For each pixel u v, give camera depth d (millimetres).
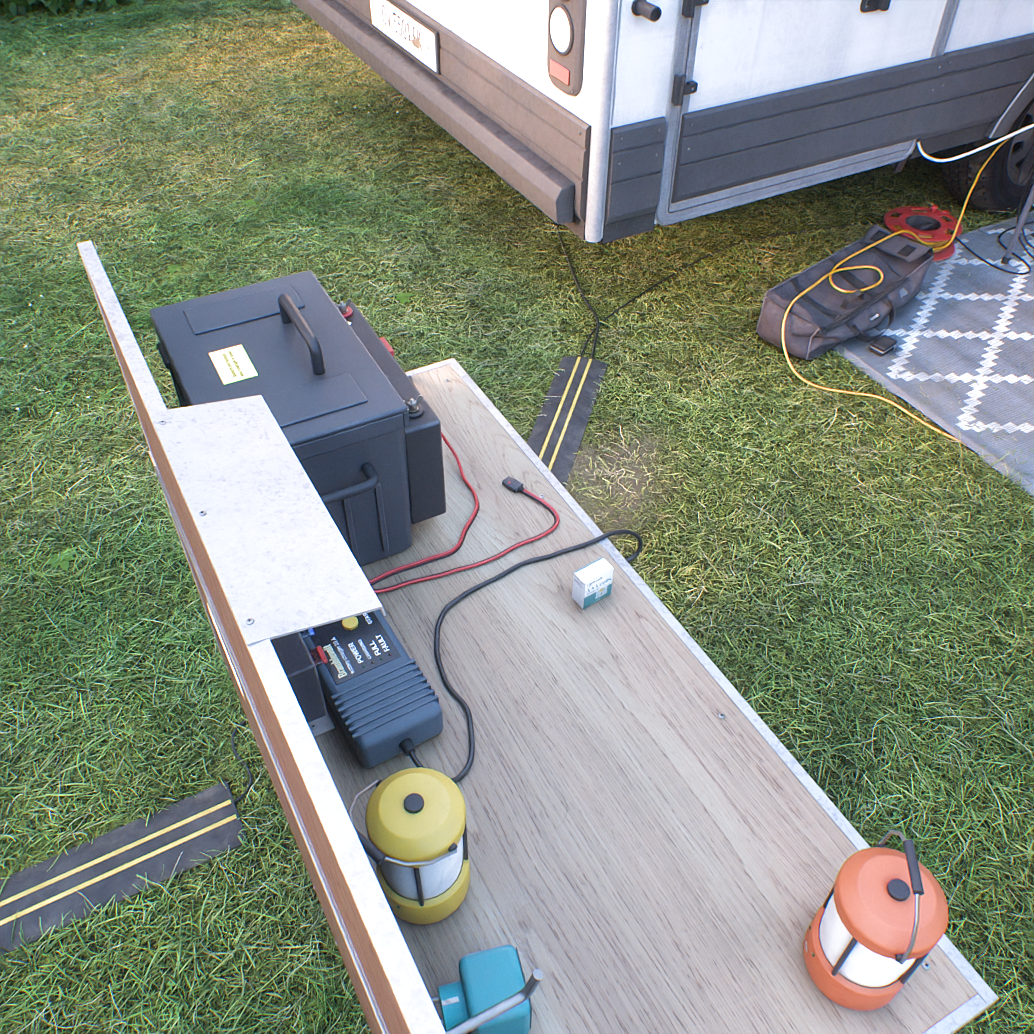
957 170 3313
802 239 3312
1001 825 1721
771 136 2524
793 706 1917
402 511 1155
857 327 2761
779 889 895
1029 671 1983
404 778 808
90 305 2964
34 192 3507
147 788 1751
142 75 4398
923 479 2413
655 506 2336
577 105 2326
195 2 5175
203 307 1182
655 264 3182
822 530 2276
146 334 2840
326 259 3193
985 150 3172
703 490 2359
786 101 2477
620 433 2539
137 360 932
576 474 2417
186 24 4921
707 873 906
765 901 887
